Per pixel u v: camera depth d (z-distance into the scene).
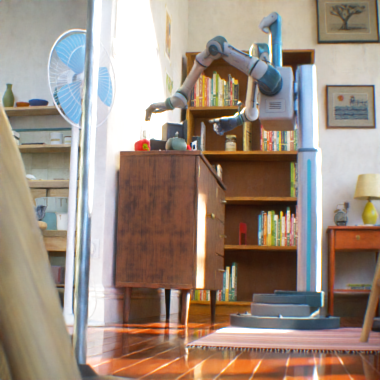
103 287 3.268
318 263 3.158
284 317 3.071
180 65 5.383
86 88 1.030
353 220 5.209
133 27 3.883
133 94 3.891
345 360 1.668
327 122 5.336
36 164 5.938
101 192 3.344
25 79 6.081
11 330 0.361
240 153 5.198
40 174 5.917
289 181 5.347
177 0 5.275
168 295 4.473
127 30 3.758
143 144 3.547
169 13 4.944
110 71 3.167
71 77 3.098
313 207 3.185
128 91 3.780
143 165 3.470
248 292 5.319
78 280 0.995
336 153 5.308
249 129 5.294
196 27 5.737
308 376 1.339
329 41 5.392
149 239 3.413
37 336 0.356
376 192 4.941
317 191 3.196
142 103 4.108
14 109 5.821
